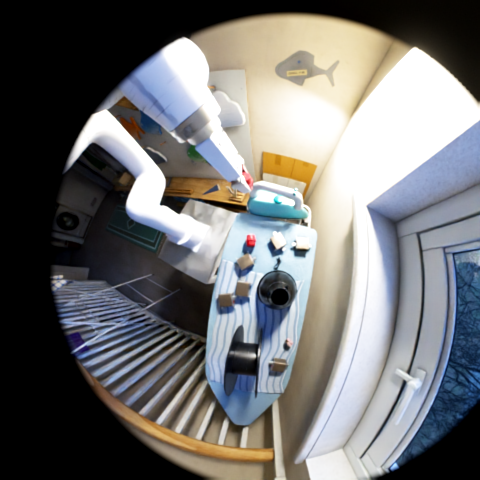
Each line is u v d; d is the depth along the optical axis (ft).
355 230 0.775
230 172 0.505
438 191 0.371
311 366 0.945
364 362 0.531
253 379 0.910
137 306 2.366
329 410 0.398
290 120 1.352
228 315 1.057
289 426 0.664
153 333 1.893
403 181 0.461
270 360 1.018
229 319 1.049
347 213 1.101
